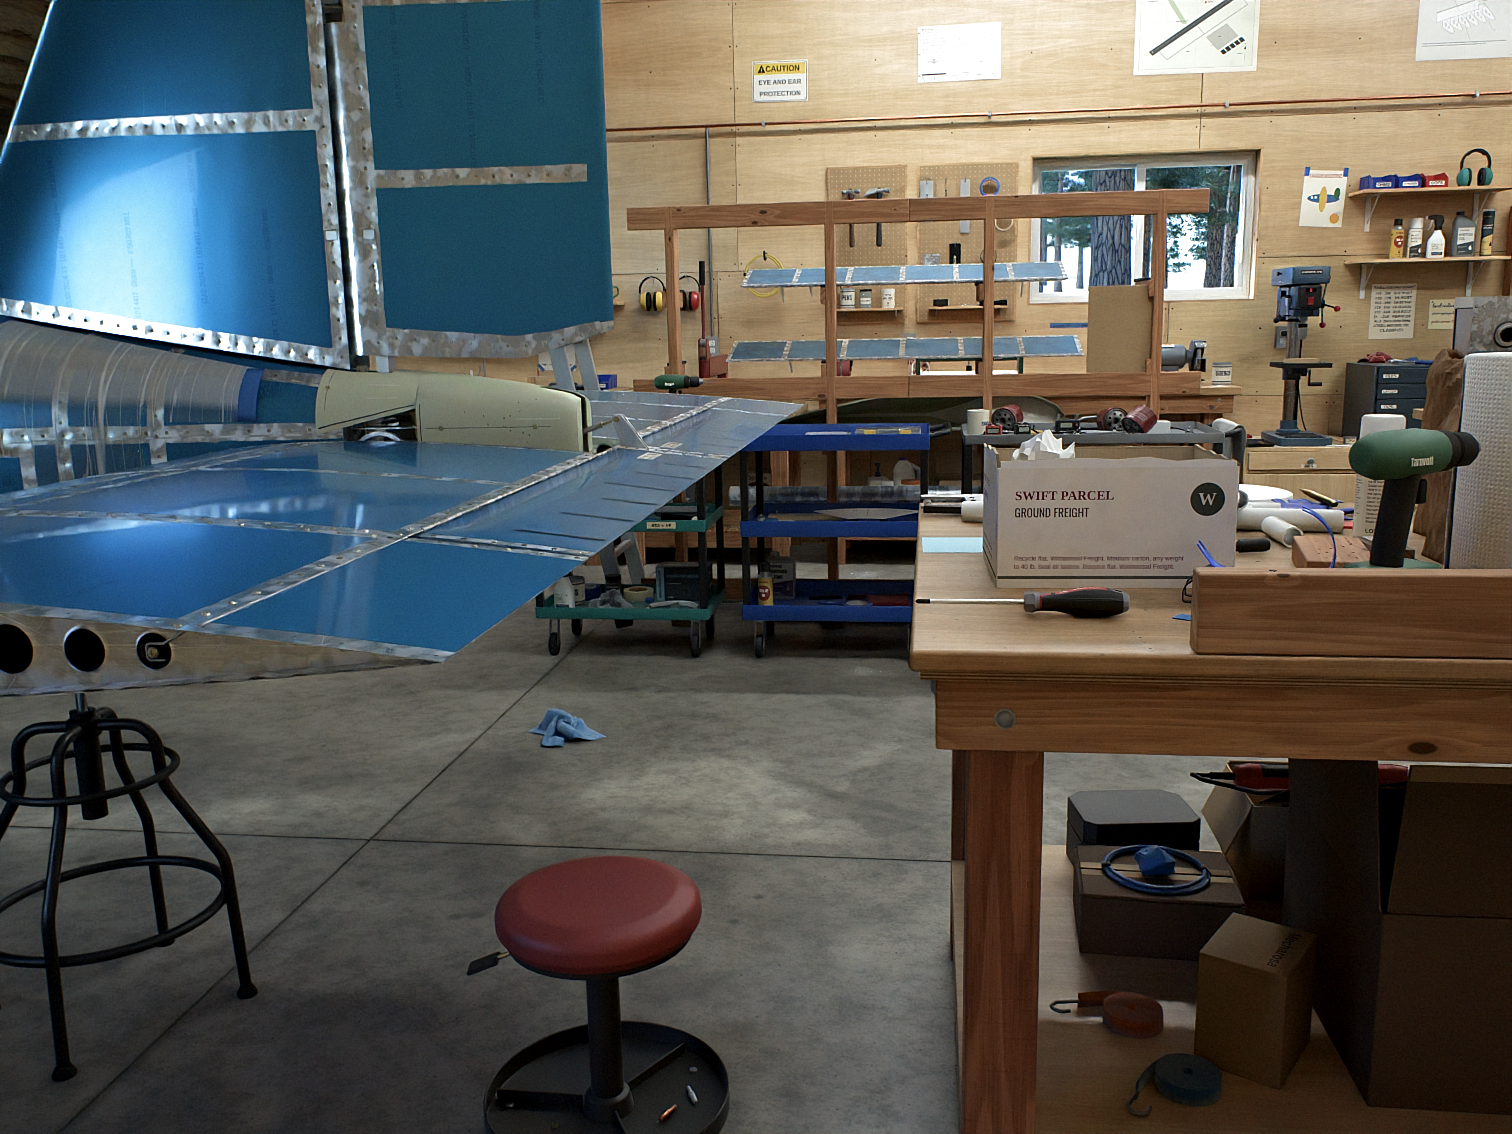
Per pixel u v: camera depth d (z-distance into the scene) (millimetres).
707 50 6797
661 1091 2003
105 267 2055
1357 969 1740
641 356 7165
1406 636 1342
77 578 987
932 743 3823
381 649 857
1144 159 6695
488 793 3492
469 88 1953
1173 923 2079
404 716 4192
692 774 3605
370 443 1951
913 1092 2113
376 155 1981
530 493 1531
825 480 7159
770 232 6936
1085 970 2064
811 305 6983
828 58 6722
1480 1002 1649
